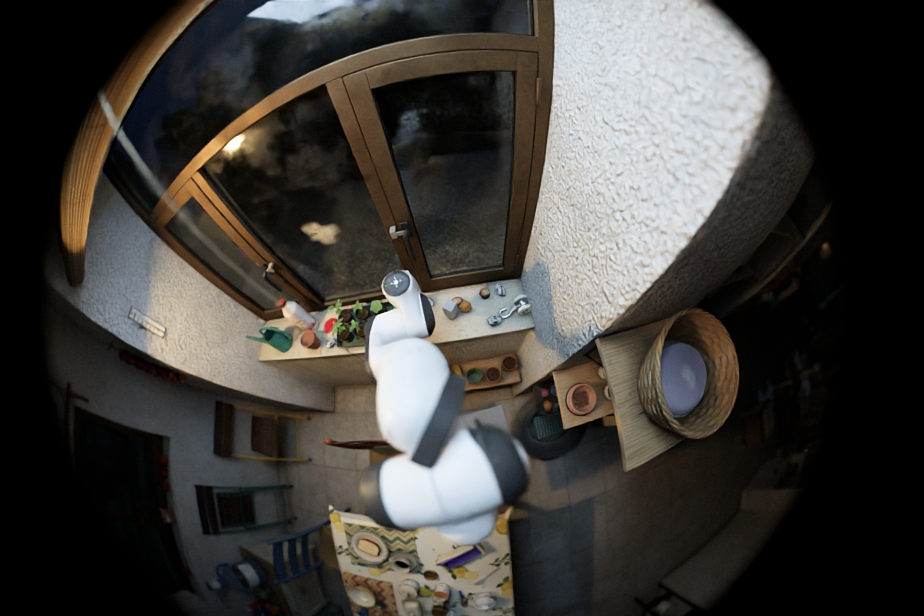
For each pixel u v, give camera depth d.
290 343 1.041
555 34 0.208
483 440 0.219
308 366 1.249
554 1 0.129
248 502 0.900
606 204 0.339
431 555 0.611
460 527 0.209
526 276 0.968
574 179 0.422
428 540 0.655
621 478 1.110
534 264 0.837
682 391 0.313
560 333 0.683
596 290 0.441
